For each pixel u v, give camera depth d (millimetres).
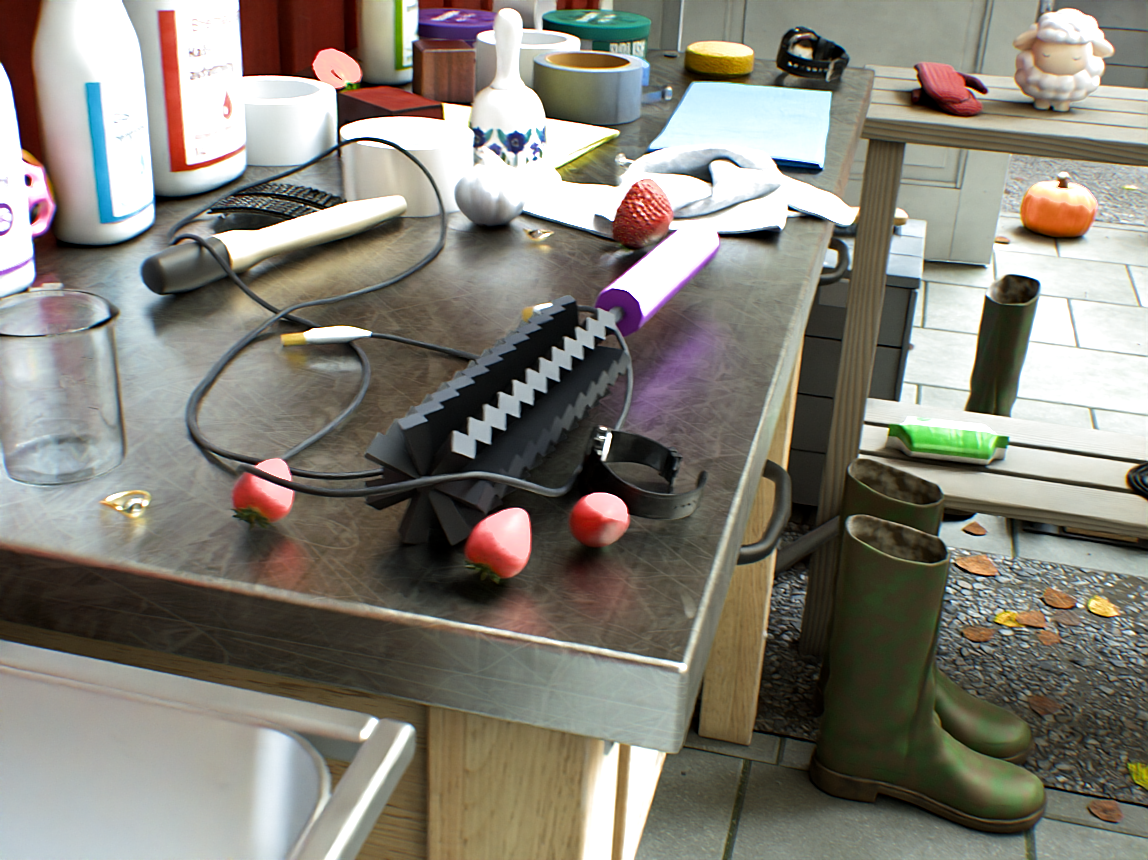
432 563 544
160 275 782
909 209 3694
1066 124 1690
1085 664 2046
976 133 1659
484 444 543
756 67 1515
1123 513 1860
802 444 2373
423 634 510
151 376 696
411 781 598
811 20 3541
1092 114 1750
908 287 2211
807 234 962
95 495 582
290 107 1048
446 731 566
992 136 1656
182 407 664
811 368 2312
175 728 459
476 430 543
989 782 1711
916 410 2140
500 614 513
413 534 554
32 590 551
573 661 498
